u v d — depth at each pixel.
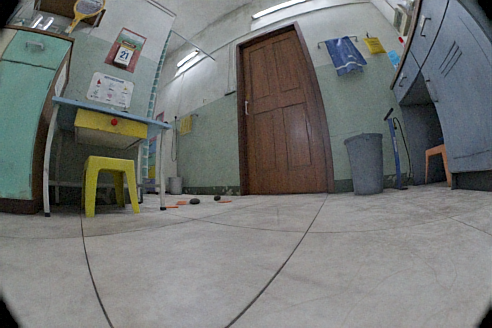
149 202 1.065
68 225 0.253
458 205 0.175
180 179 2.066
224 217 0.603
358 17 1.038
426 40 0.257
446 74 0.230
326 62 1.284
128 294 0.109
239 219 0.561
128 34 0.819
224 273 0.195
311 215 0.533
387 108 0.987
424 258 0.104
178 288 0.147
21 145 0.148
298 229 0.389
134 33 0.867
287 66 1.600
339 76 1.220
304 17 1.401
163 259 0.222
